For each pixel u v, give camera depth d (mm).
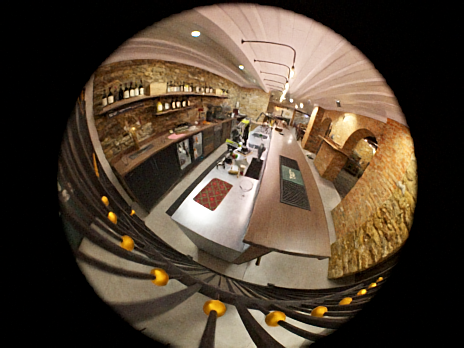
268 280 922
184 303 555
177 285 724
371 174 823
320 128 3840
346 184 2985
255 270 1032
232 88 3463
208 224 615
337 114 2222
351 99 956
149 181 1247
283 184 610
